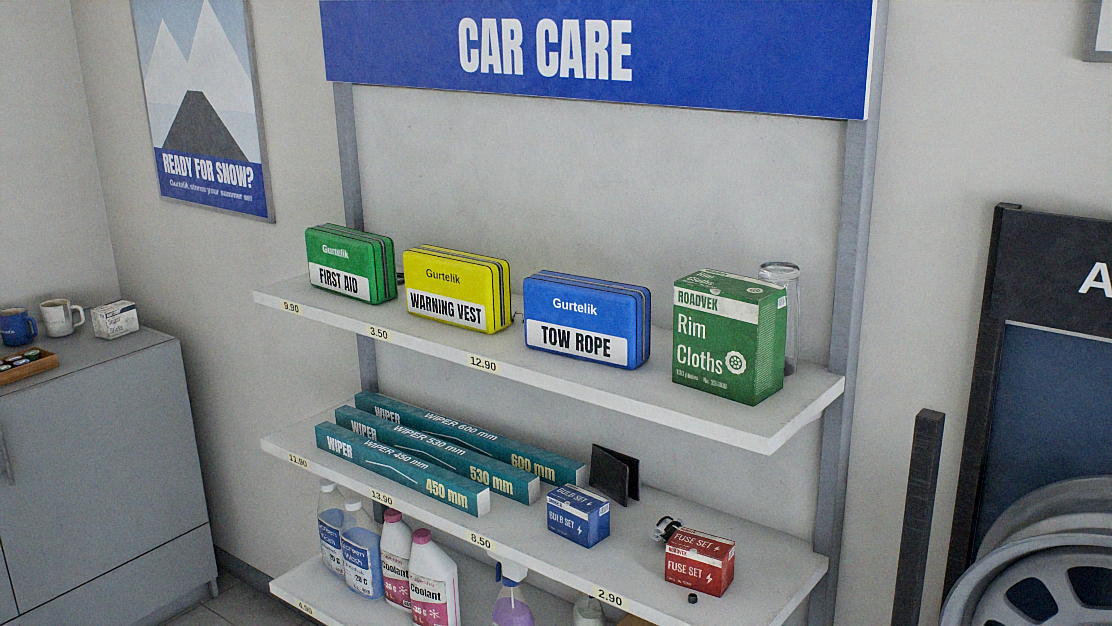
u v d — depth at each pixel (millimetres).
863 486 1642
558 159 1823
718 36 1504
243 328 2711
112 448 2645
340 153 2164
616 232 1786
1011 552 1259
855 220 1467
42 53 2778
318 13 2158
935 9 1361
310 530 2790
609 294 1565
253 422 2819
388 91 2054
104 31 2736
